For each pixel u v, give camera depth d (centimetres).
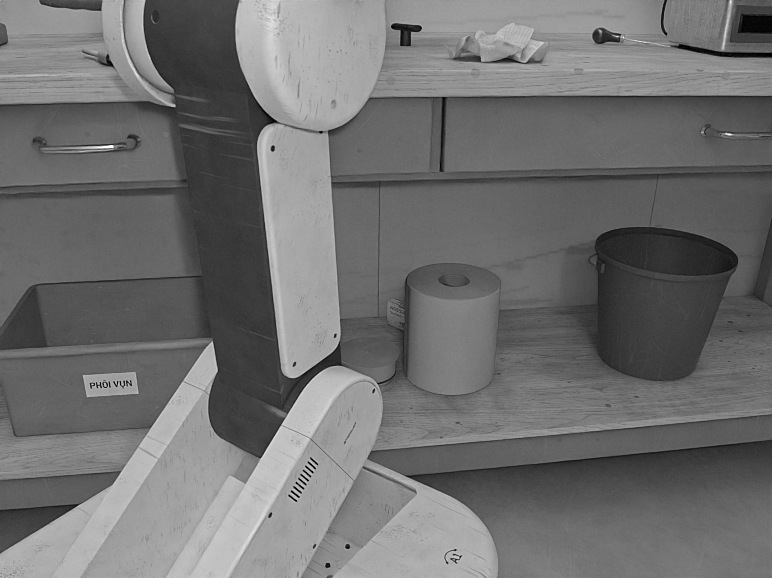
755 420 144.2
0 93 91.5
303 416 75.9
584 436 138.6
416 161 109.9
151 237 165.8
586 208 180.4
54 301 149.1
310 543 79.5
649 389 148.4
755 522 147.8
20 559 85.6
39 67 97.3
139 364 127.7
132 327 154.1
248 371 78.1
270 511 71.8
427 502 96.6
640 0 161.4
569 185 177.1
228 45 58.8
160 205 163.1
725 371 155.4
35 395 127.0
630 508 151.7
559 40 143.7
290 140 66.9
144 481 78.0
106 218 162.3
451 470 136.7
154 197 162.2
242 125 63.8
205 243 73.7
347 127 106.2
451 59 110.0
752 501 153.8
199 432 83.3
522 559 138.2
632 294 144.2
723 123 115.4
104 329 153.3
